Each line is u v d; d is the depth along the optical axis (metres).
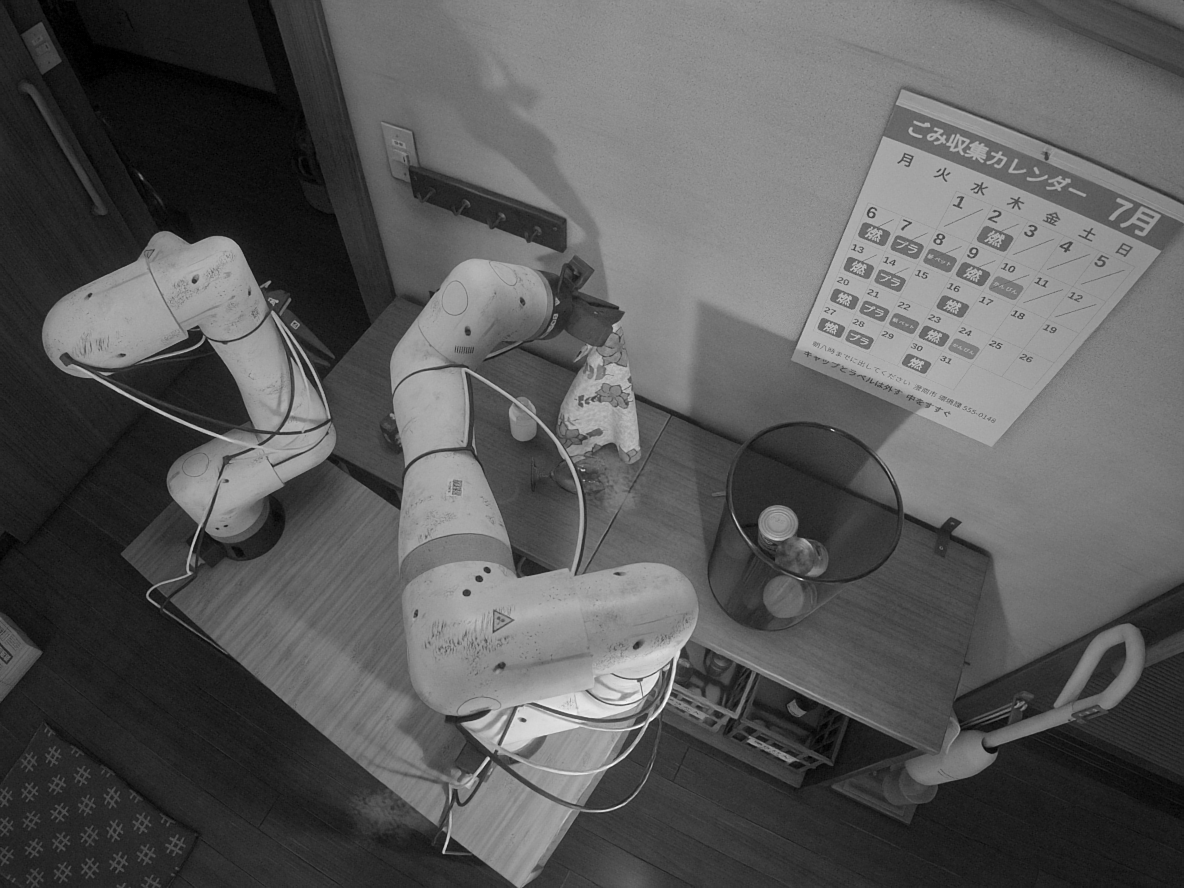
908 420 1.285
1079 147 0.777
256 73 3.580
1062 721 1.230
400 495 1.842
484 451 1.540
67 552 2.331
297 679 1.258
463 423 0.872
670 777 2.045
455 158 1.313
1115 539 1.243
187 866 1.854
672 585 0.698
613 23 0.952
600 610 0.683
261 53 3.439
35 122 1.772
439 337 0.896
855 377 1.249
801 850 1.944
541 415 1.592
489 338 0.905
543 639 0.660
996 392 1.120
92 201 2.059
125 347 0.888
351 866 1.886
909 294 1.066
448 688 0.650
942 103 0.820
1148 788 2.018
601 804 2.001
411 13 1.089
